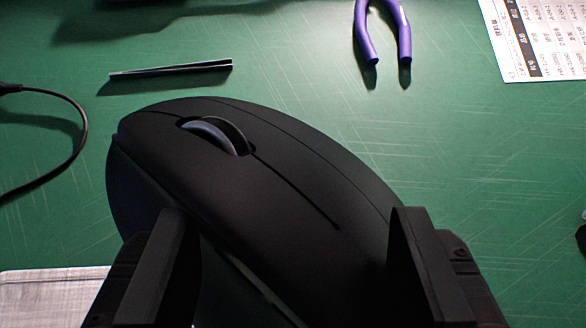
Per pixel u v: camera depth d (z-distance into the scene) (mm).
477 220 444
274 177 118
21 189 437
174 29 530
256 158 123
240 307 139
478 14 558
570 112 502
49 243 418
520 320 405
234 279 131
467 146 479
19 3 538
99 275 404
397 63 522
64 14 534
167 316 87
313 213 114
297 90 501
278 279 96
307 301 95
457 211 447
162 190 111
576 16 563
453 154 474
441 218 443
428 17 553
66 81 494
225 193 107
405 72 517
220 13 543
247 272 101
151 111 137
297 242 104
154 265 91
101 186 444
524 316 407
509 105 503
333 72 513
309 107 492
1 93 471
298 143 142
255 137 132
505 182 463
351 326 96
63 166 448
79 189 442
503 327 76
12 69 498
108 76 499
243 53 519
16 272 403
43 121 472
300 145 141
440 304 82
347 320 96
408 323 97
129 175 140
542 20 557
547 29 552
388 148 474
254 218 104
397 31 542
